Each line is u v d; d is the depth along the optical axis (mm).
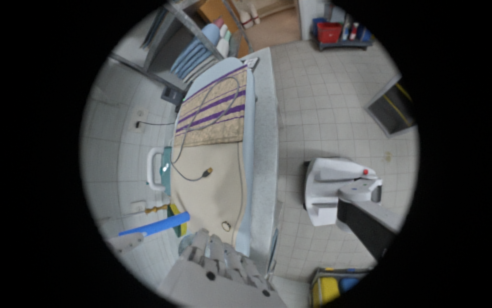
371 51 467
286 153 1039
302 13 569
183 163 218
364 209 175
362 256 390
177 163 236
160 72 374
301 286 558
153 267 229
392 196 390
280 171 1046
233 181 139
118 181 228
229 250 71
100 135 161
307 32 846
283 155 1052
